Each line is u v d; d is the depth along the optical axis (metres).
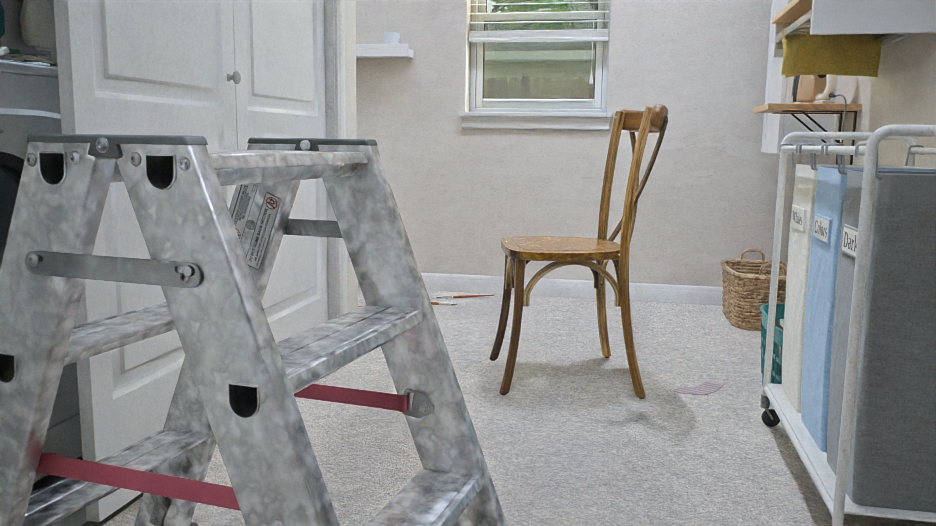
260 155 0.881
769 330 2.145
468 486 1.109
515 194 3.959
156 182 0.785
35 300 0.850
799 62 2.526
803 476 1.860
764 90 3.657
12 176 1.564
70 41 1.413
